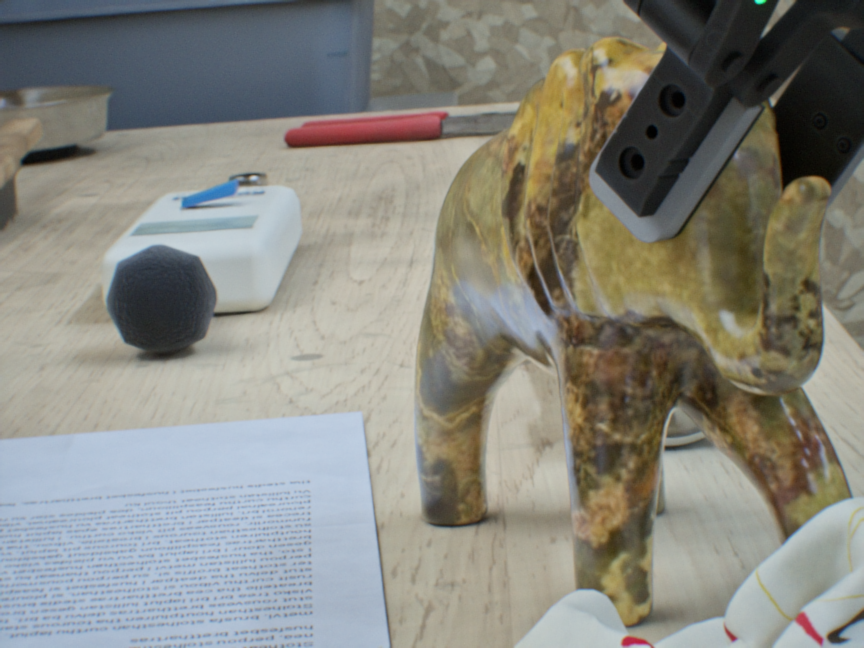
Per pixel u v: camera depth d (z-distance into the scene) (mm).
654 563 523
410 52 2250
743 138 437
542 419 672
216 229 900
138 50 1703
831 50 479
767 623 362
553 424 665
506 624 487
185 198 972
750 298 448
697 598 495
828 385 689
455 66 2252
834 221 2279
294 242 988
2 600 524
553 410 683
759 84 421
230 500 601
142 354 813
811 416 475
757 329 437
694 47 405
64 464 652
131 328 793
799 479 469
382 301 885
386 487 608
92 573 542
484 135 1451
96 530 580
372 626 489
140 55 1704
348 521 573
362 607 502
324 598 511
